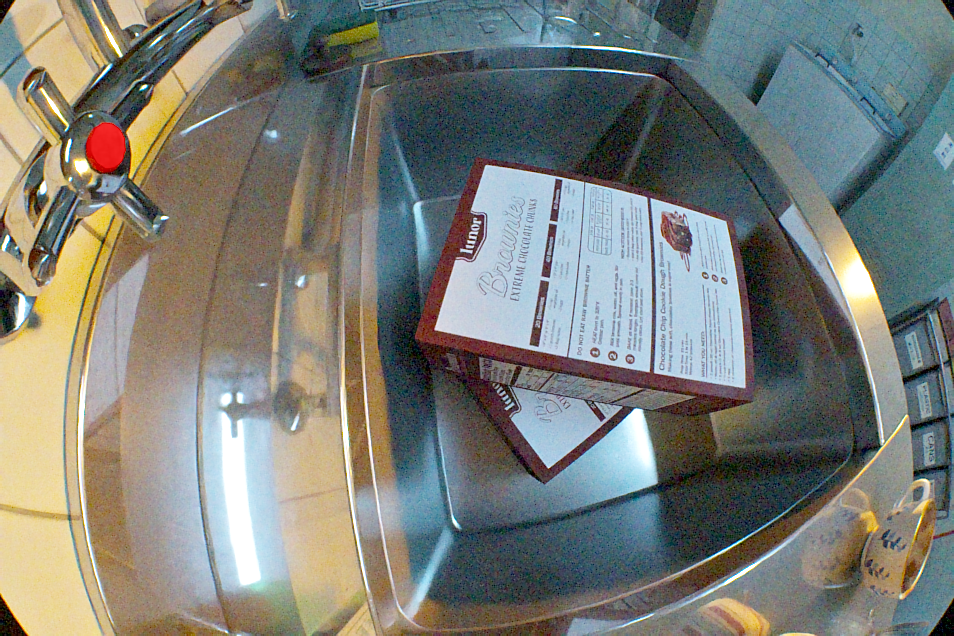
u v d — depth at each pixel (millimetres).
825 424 197
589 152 491
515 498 361
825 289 200
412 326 392
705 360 225
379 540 155
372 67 314
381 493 181
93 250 99
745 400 210
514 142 458
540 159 496
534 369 240
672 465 365
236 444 150
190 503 124
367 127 299
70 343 80
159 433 119
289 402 161
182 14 76
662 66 341
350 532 134
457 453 386
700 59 333
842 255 194
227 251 204
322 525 135
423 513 259
